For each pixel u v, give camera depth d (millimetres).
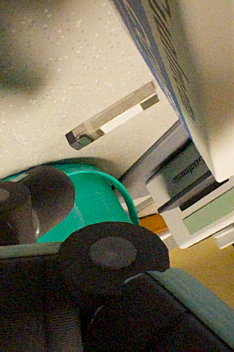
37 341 64
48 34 140
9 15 124
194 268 804
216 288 766
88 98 197
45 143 221
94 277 65
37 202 126
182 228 368
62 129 215
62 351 66
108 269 67
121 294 62
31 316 63
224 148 87
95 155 278
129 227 79
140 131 276
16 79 155
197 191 335
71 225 234
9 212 113
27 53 144
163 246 73
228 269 733
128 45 170
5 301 64
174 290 61
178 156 355
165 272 66
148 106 221
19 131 195
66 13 135
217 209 330
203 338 52
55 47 148
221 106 58
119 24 154
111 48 166
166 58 61
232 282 731
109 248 72
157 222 671
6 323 63
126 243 73
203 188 336
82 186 258
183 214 363
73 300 65
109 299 62
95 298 62
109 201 273
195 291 62
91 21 145
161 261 69
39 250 73
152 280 63
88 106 205
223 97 55
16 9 123
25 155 223
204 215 343
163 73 82
